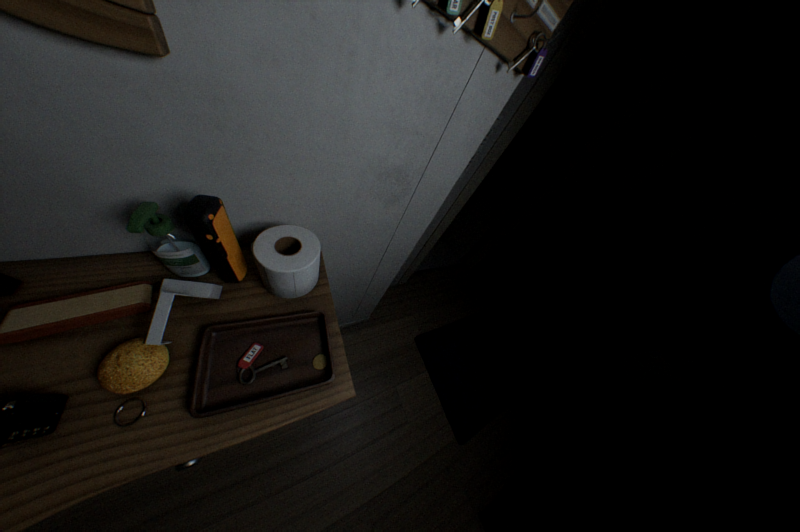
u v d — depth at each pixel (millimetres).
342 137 303
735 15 567
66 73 146
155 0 137
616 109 877
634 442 714
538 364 1471
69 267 259
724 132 1520
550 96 1077
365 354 1107
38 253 247
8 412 146
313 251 330
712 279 1695
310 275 339
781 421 531
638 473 590
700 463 520
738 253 1565
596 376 1614
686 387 1350
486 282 1898
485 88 313
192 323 283
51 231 234
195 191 282
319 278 410
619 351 1903
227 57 185
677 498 475
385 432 906
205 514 566
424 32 226
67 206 221
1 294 210
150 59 162
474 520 780
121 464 175
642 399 920
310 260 317
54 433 170
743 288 1557
